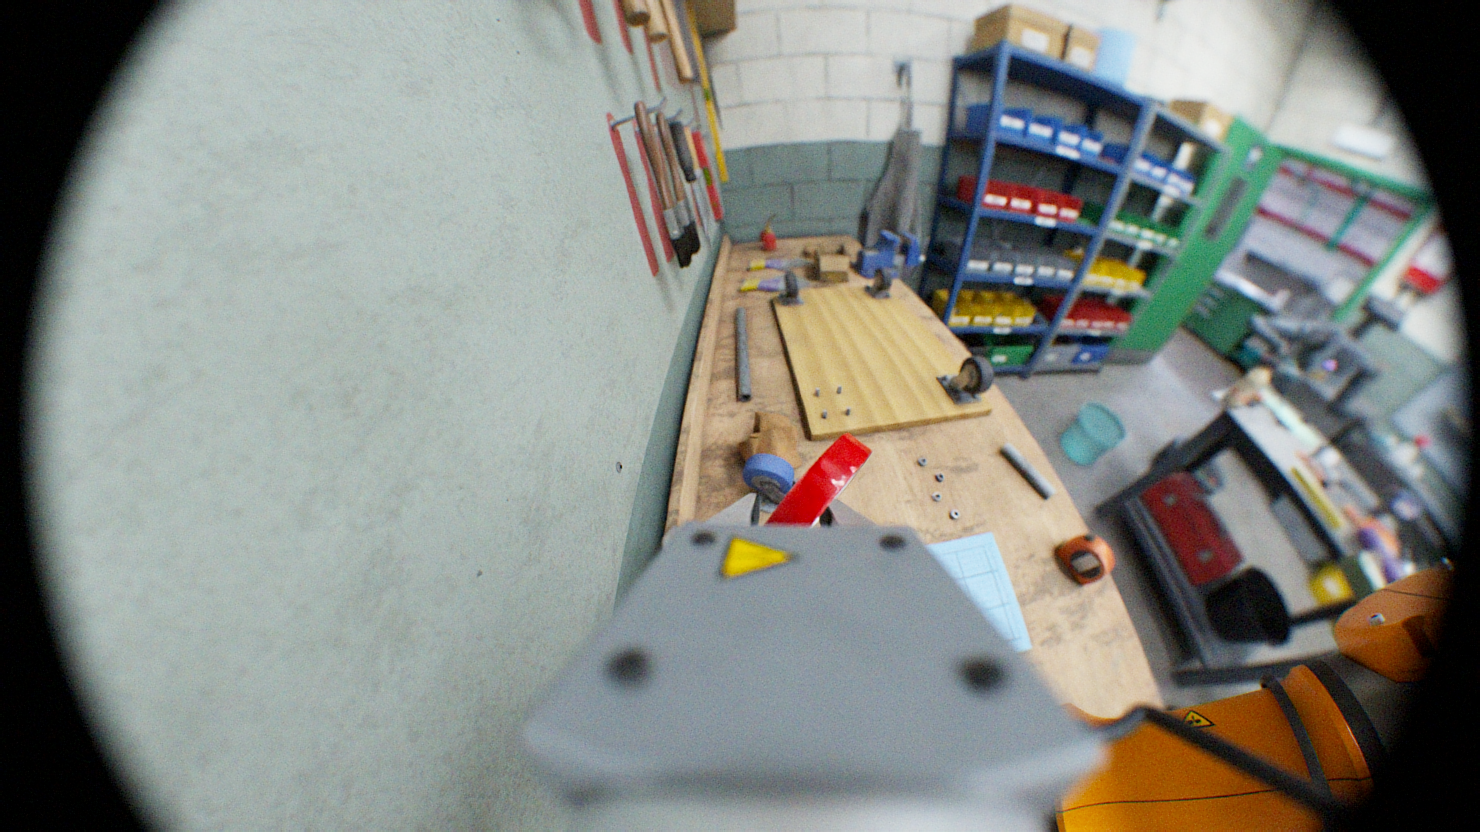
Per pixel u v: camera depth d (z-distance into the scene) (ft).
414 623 0.202
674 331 1.395
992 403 1.704
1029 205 2.922
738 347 2.343
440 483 0.281
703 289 2.747
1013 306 4.493
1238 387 1.106
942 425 1.655
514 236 0.407
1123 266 3.583
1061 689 0.643
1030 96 2.261
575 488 0.584
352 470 0.172
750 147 3.555
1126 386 4.864
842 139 3.389
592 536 0.618
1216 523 1.516
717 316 2.821
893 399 1.751
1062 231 3.811
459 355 0.321
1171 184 1.803
